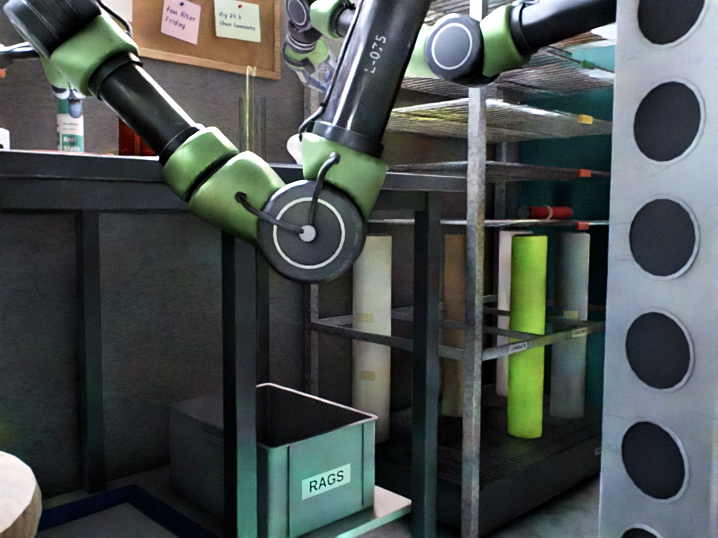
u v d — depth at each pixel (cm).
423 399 142.2
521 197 279.4
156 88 68.4
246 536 111.7
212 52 176.9
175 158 65.9
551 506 189.7
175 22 168.9
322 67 204.4
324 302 210.7
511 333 190.8
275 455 128.4
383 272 195.1
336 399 216.7
